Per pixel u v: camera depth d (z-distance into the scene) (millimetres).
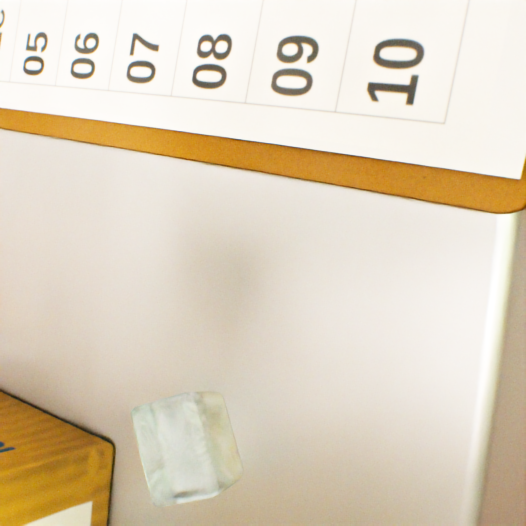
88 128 246
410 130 168
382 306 179
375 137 174
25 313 275
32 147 271
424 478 172
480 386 164
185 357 222
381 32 172
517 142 154
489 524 174
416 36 166
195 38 210
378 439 180
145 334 233
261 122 195
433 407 171
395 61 170
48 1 256
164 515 228
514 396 179
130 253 237
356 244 184
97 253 248
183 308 222
